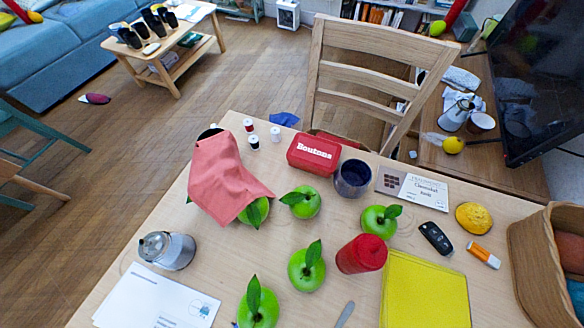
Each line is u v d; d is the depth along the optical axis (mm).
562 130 489
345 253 368
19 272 1092
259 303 353
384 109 750
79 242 1170
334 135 885
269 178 567
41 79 1562
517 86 674
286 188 552
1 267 1104
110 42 1510
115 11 1856
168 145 1518
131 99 1766
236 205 460
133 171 1405
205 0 2646
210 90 1826
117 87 1844
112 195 1316
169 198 537
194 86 1853
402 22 2057
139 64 2017
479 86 882
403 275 437
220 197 473
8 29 1526
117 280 441
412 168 584
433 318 396
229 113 692
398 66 2007
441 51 552
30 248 1153
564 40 561
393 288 425
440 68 576
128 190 1334
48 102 1636
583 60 494
